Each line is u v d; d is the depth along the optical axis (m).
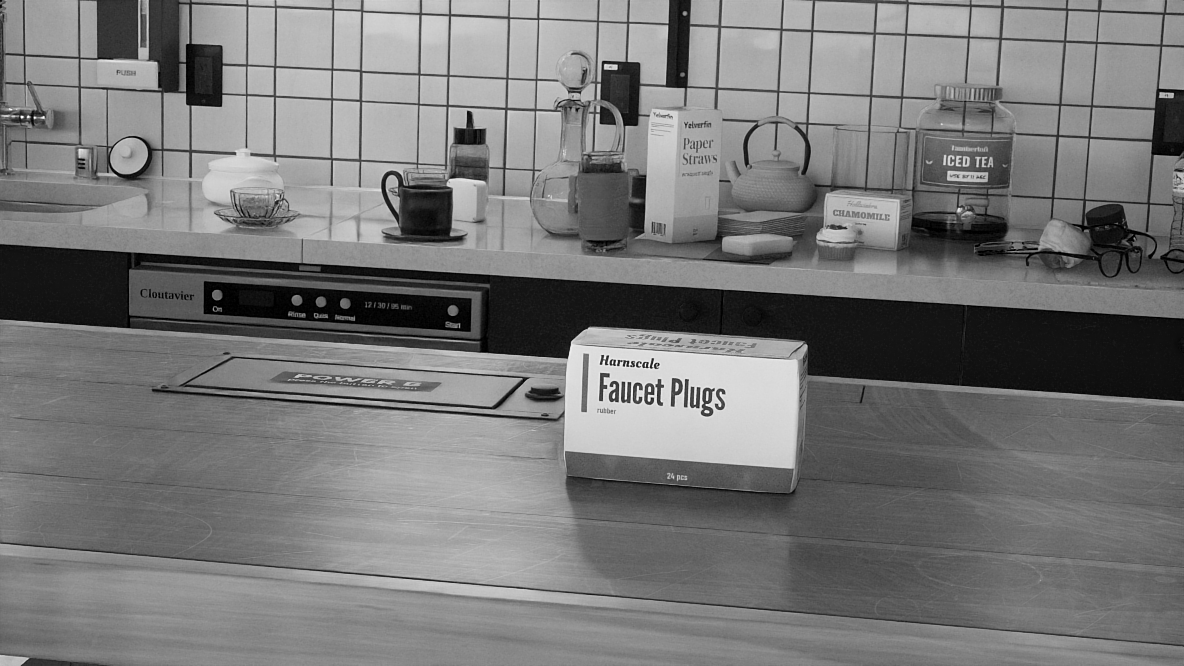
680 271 3.325
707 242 3.522
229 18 4.056
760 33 3.891
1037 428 1.249
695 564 0.954
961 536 1.015
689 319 3.333
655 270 3.332
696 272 3.321
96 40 4.108
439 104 4.017
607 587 0.916
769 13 3.882
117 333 1.433
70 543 0.951
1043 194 3.855
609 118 3.960
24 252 3.533
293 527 0.989
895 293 3.275
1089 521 1.050
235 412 1.216
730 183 3.948
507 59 3.980
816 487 1.096
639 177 3.614
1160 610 0.912
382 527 0.994
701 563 0.956
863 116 3.885
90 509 1.007
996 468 1.150
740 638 0.878
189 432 1.164
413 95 4.021
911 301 3.274
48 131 4.157
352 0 4.009
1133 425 1.266
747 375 1.071
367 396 1.260
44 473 1.068
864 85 3.875
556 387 1.281
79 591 0.925
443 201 3.452
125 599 0.922
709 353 1.073
